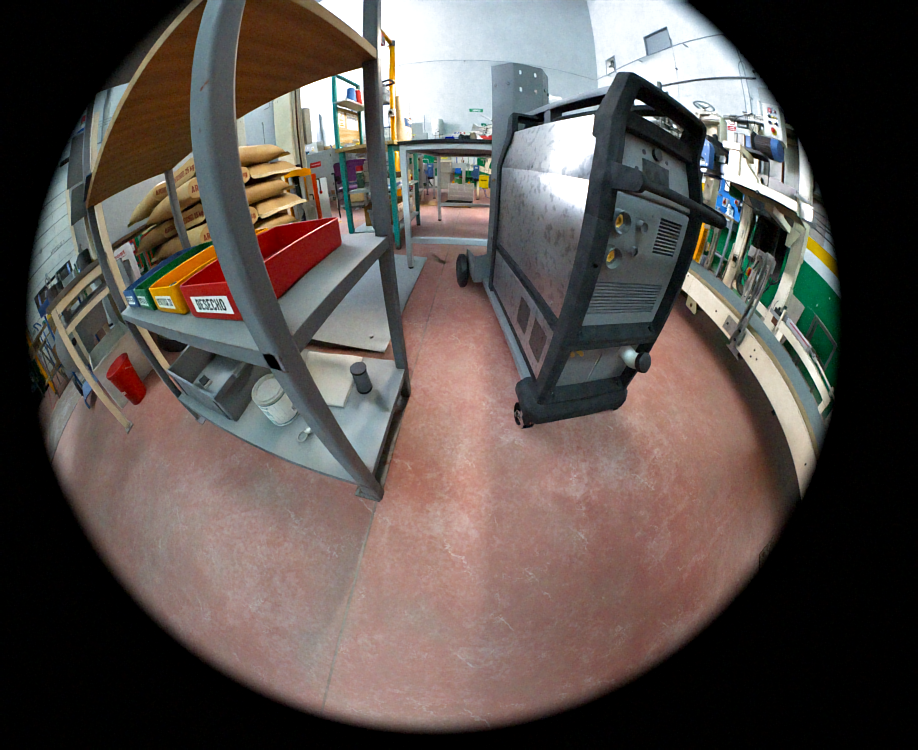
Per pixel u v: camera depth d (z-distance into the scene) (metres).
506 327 0.840
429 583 0.331
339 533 0.419
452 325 1.078
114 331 0.663
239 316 0.227
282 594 0.247
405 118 1.698
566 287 0.436
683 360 0.790
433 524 0.453
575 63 3.508
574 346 0.445
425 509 0.485
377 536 0.424
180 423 0.580
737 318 0.562
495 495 0.505
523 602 0.267
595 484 0.479
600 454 0.549
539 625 0.204
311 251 0.331
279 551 0.345
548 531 0.406
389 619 0.248
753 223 0.551
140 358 0.698
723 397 0.555
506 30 3.291
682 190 0.269
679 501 0.337
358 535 0.421
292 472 0.538
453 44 3.898
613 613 0.160
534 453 0.590
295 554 0.350
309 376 0.242
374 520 0.457
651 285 0.402
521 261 0.672
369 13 0.177
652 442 0.530
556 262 0.468
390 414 0.565
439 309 1.183
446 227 2.442
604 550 0.322
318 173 3.512
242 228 0.135
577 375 0.561
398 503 0.497
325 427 0.274
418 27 3.546
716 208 1.575
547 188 0.456
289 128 1.637
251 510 0.416
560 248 0.444
